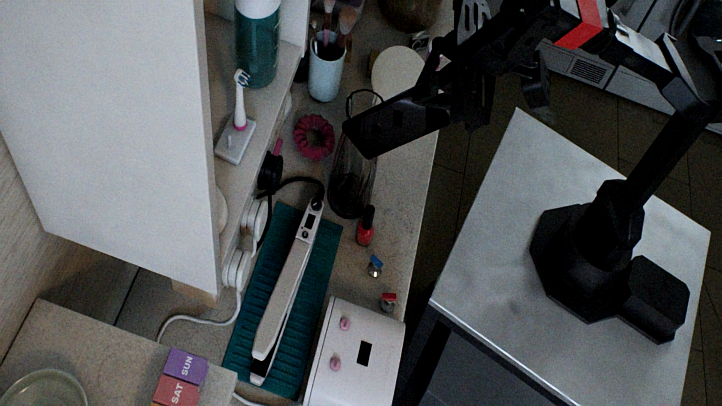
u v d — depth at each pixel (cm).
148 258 62.9
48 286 69.3
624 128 246.1
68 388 62.1
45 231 65.7
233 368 91.2
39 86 47.4
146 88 44.2
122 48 42.0
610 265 108.0
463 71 69.8
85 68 44.5
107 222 59.8
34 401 61.5
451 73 72.0
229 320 86.6
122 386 64.1
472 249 114.4
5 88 48.8
